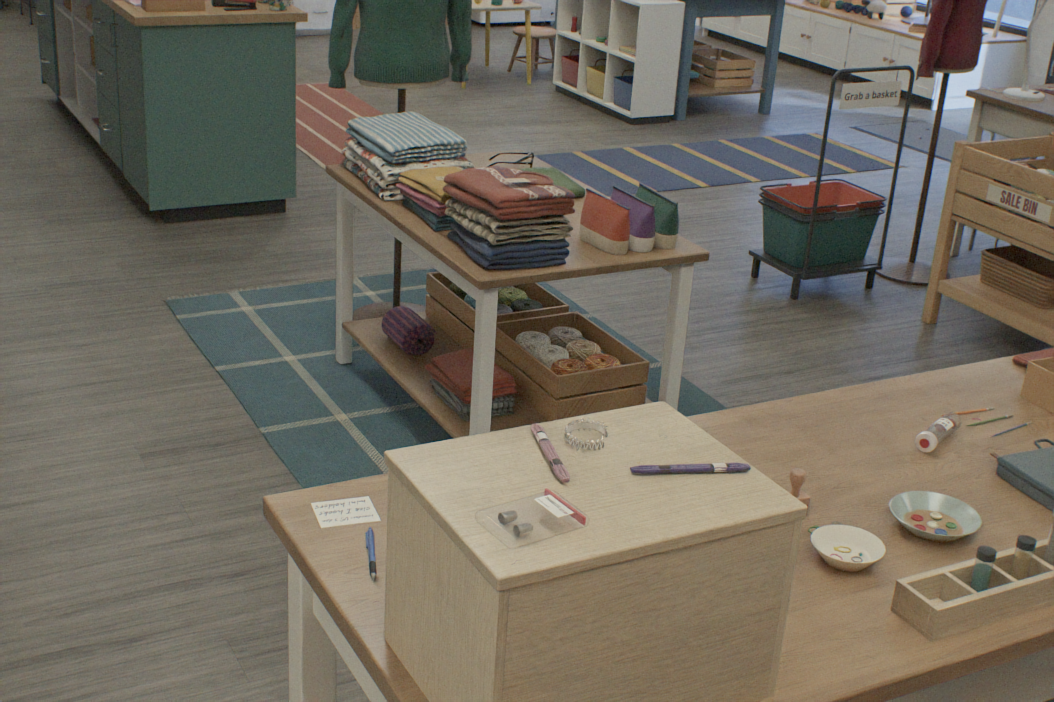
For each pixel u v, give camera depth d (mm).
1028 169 4892
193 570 3505
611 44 8334
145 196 6001
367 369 4713
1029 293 5148
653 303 5476
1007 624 1872
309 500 2078
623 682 1560
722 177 7264
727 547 1556
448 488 1580
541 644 1477
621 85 8307
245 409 4375
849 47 9737
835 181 5878
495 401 4039
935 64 5510
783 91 9427
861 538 2030
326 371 4678
